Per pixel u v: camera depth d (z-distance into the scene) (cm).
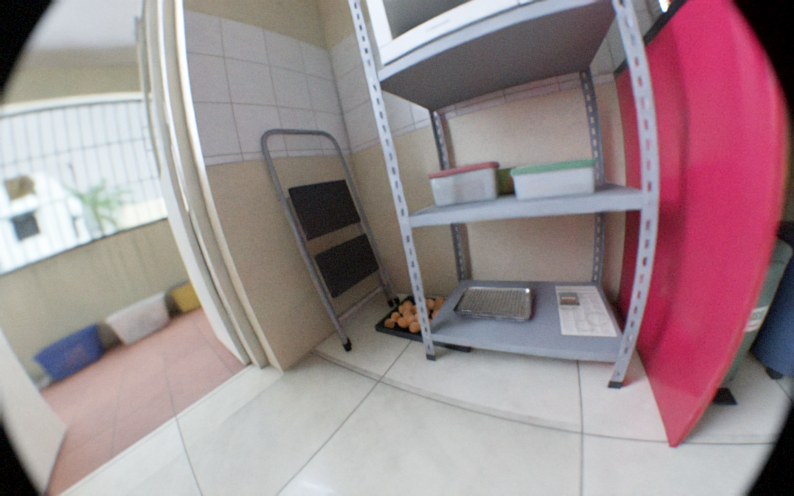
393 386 67.8
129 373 90.6
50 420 37.3
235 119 67.1
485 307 77.7
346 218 101.5
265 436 54.3
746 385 21.8
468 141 84.8
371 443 49.7
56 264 99.7
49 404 56.7
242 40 63.7
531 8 28.3
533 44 38.5
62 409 55.4
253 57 68.8
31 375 70.7
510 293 81.7
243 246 72.9
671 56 21.3
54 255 98.3
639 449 27.4
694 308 25.9
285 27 78.5
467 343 64.9
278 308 83.7
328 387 72.1
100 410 59.8
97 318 127.6
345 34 92.4
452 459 41.6
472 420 50.0
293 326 88.8
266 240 80.4
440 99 71.6
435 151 93.8
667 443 25.0
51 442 32.0
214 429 56.5
